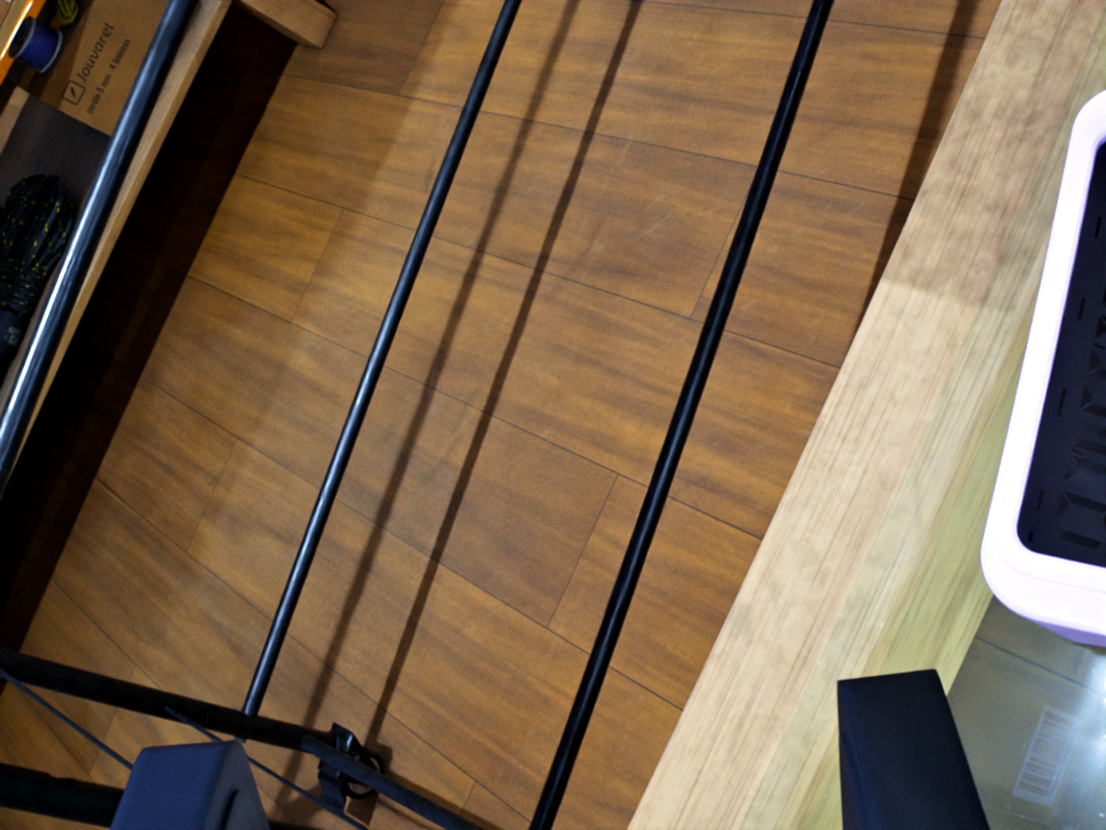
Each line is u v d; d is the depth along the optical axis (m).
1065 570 0.263
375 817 1.772
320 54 2.475
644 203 1.805
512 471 1.807
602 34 1.971
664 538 1.608
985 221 0.328
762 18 1.770
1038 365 0.275
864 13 1.659
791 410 1.547
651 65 1.881
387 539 1.927
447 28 2.233
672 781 0.336
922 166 1.533
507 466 1.816
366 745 1.825
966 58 1.538
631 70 1.905
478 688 1.725
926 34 1.586
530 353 1.856
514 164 2.006
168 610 2.231
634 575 1.334
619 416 1.715
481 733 1.698
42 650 2.465
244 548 2.144
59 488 2.608
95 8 2.287
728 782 0.326
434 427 1.937
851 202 1.583
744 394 1.598
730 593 1.523
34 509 2.652
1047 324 0.276
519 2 1.761
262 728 1.657
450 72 2.187
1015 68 0.336
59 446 2.662
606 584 1.643
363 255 2.181
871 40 1.639
